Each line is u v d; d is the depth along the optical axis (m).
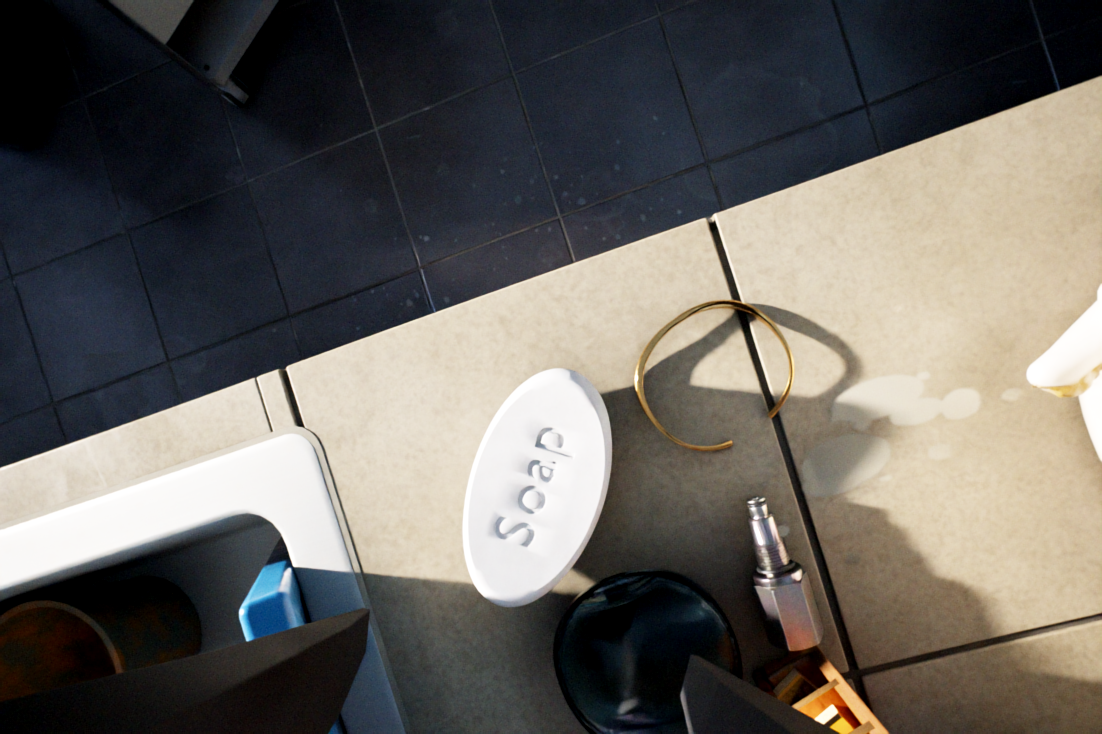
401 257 1.118
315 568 0.251
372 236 1.124
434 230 1.108
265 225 1.152
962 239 0.214
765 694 0.095
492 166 1.089
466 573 0.243
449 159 1.099
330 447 0.249
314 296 1.144
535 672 0.241
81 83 1.192
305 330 1.149
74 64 1.192
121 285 1.198
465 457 0.242
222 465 0.255
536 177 1.079
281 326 1.155
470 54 1.086
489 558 0.210
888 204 0.217
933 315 0.216
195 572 0.532
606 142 1.060
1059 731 0.216
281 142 1.141
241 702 0.068
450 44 1.090
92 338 1.211
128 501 0.261
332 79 1.123
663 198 1.050
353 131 1.121
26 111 1.155
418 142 1.105
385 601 0.248
